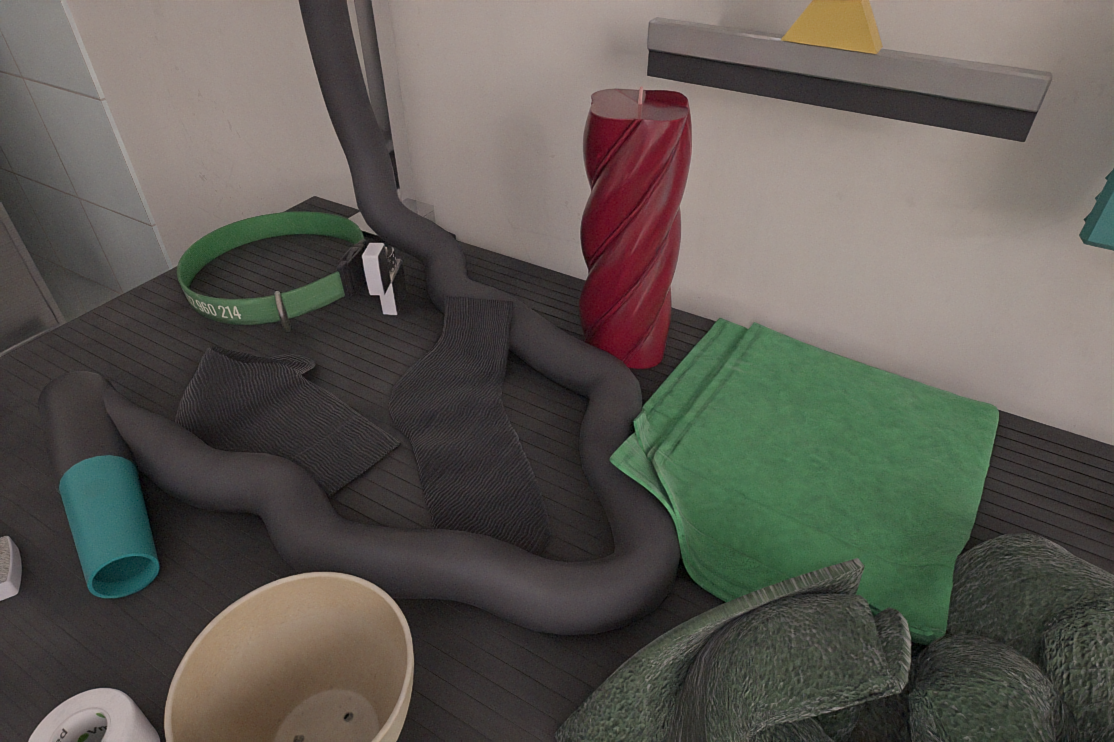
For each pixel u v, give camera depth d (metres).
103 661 0.371
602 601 0.362
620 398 0.480
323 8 0.556
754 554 0.419
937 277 0.545
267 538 0.433
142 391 0.540
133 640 0.381
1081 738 0.319
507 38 0.621
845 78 0.446
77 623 0.389
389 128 0.705
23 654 0.375
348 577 0.331
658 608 0.398
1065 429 0.559
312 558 0.381
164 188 1.055
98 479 0.416
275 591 0.329
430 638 0.382
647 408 0.520
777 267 0.610
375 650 0.344
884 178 0.524
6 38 1.037
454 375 0.550
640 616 0.374
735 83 0.487
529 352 0.540
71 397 0.460
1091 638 0.329
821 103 0.466
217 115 0.893
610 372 0.502
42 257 1.432
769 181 0.571
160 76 0.909
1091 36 0.420
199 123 0.921
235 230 0.702
